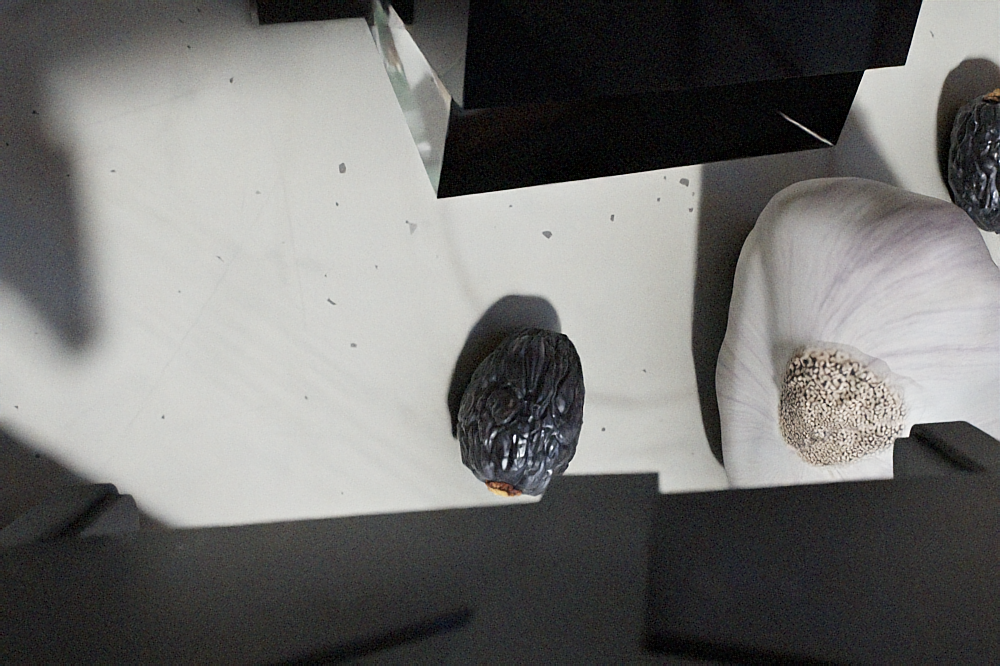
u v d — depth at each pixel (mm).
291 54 203
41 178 189
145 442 200
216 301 202
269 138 203
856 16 154
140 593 59
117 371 197
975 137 250
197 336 201
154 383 199
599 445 235
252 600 57
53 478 194
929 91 260
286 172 205
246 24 199
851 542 59
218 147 200
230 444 206
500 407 208
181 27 195
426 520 68
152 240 197
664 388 240
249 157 202
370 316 213
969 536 59
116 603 58
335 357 212
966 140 252
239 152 201
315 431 211
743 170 243
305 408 210
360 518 69
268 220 204
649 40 143
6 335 189
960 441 123
